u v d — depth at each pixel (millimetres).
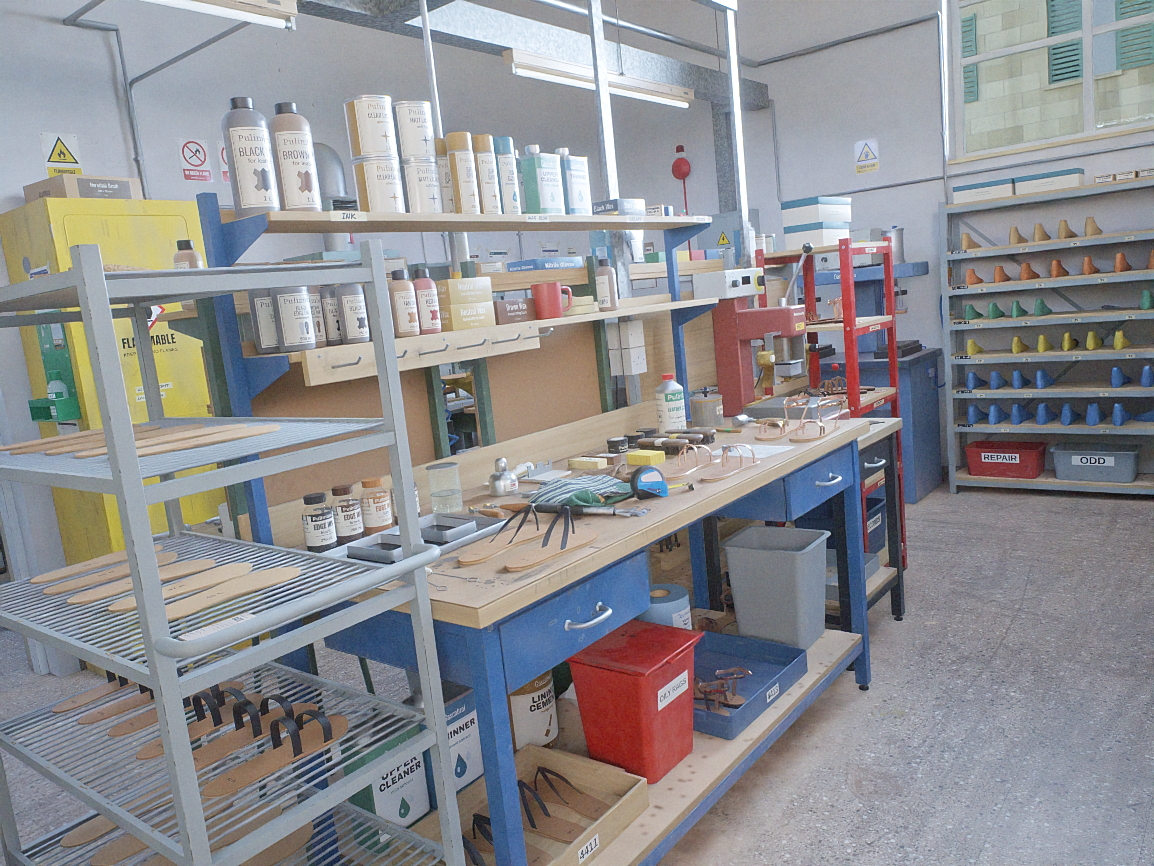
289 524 1908
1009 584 3662
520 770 2184
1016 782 2290
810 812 2255
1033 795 2228
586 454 2539
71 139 3742
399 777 1957
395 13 3230
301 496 2030
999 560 3961
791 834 2174
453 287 2106
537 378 2675
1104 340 4810
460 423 4827
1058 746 2435
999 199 4739
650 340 3157
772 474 2232
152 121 4013
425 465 2212
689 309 3044
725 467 2239
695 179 6182
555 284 2330
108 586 1548
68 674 3763
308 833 1628
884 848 2085
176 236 3582
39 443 1616
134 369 3457
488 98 5717
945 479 5469
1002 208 5004
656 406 3037
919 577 3854
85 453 1373
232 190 1733
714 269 3511
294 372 2012
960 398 5316
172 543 1853
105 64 3849
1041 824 2112
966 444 5344
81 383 3306
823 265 5243
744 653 2741
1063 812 2149
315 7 3083
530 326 2188
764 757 2537
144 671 1129
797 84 5607
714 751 2221
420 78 5262
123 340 3422
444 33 3521
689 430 2661
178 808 1130
